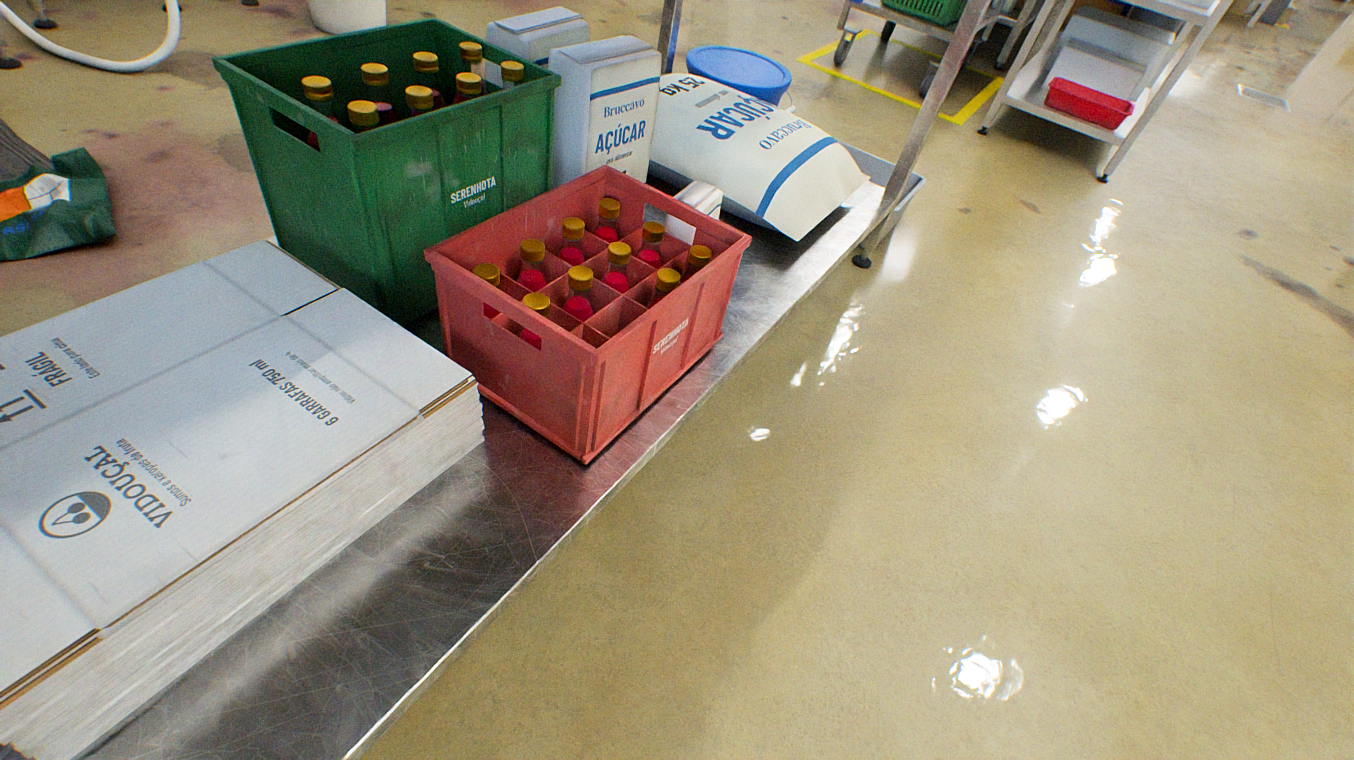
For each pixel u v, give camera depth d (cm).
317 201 85.5
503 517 75.8
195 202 138.7
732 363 101.9
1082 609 104.8
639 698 83.3
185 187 141.8
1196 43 205.4
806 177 128.2
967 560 107.7
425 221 88.0
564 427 81.4
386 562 69.5
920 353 145.7
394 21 229.8
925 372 141.2
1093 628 102.6
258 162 88.7
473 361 85.2
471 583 69.5
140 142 150.8
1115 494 124.8
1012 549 110.9
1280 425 150.3
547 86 93.5
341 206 82.8
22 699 47.0
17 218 123.4
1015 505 118.2
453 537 72.9
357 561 69.0
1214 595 111.5
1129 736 91.1
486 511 75.9
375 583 67.7
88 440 60.4
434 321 96.9
